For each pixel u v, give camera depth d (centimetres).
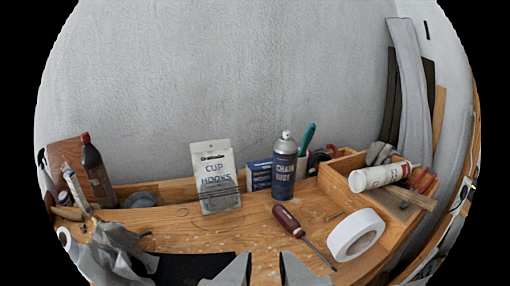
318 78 62.5
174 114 50.1
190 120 52.4
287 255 12.9
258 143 63.1
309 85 62.2
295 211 41.3
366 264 24.0
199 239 32.7
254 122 59.9
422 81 56.7
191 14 42.0
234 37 48.9
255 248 31.4
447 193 53.6
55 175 31.8
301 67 59.2
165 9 38.5
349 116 74.5
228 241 32.9
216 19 45.2
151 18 37.9
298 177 55.0
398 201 38.0
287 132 40.4
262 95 57.8
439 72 54.9
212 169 41.0
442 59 49.4
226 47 49.2
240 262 11.9
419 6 47.4
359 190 35.1
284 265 11.4
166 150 52.8
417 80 57.4
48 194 19.9
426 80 61.8
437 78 57.7
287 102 61.6
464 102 39.7
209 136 56.2
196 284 22.1
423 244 59.4
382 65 73.4
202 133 55.1
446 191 54.8
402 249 58.3
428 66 58.9
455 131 50.1
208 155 40.9
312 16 53.9
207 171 40.6
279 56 55.5
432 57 56.7
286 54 56.0
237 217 39.6
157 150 51.6
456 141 49.6
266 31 51.2
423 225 68.0
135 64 41.1
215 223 37.5
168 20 40.2
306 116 65.9
